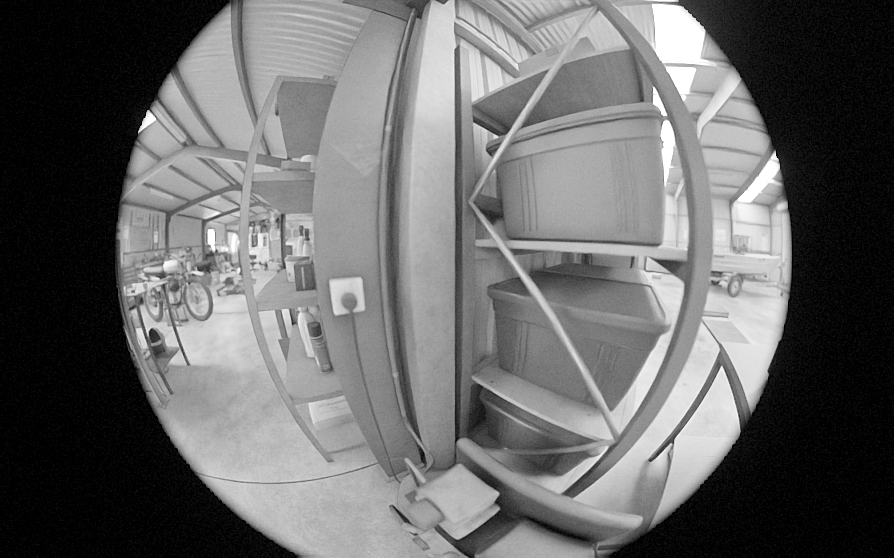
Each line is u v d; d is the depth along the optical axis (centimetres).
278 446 37.8
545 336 47.4
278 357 118.3
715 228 236.5
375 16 28.7
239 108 76.2
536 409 40.9
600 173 33.9
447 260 47.5
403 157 42.1
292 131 64.9
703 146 129.9
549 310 36.2
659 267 431.6
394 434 49.4
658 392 14.5
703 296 11.2
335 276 39.2
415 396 47.9
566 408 38.4
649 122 20.0
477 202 63.0
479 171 72.8
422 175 41.0
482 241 54.1
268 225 718.0
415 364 44.4
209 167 149.1
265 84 67.3
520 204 53.0
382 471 48.7
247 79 47.7
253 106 83.5
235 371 72.4
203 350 63.6
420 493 17.3
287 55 50.2
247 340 121.9
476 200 62.6
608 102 34.7
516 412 54.4
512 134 39.2
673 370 13.4
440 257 46.0
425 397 45.5
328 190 36.4
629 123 24.1
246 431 32.0
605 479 25.9
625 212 31.2
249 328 146.0
